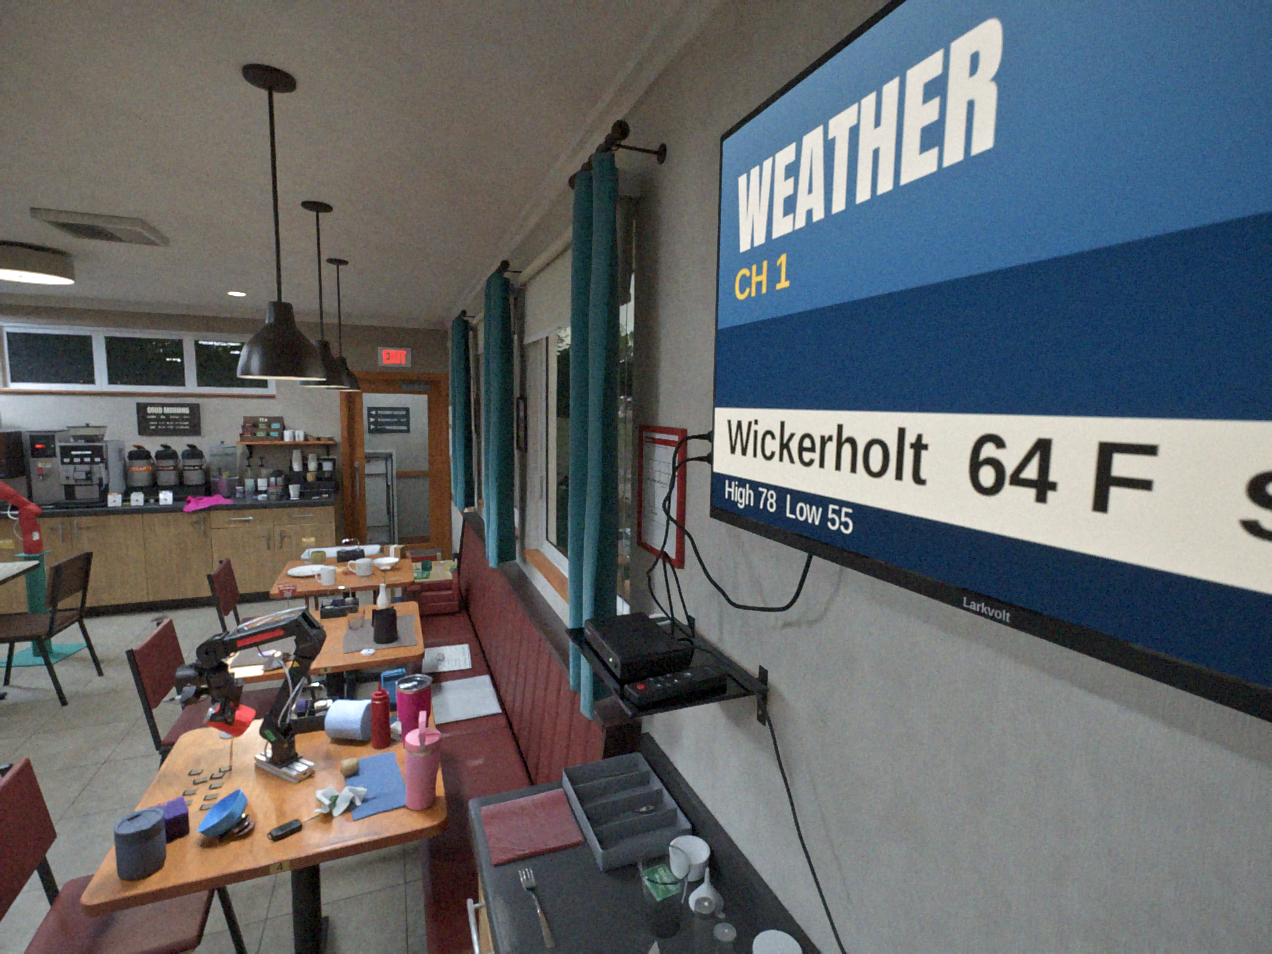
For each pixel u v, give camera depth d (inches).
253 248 135.31
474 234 120.85
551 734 82.02
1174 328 17.20
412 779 63.48
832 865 36.48
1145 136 17.74
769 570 41.82
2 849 59.37
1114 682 21.91
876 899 33.17
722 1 44.73
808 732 38.30
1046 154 20.40
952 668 28.27
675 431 53.54
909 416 26.04
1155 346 17.64
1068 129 19.72
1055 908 24.09
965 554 23.66
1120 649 18.72
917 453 25.70
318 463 241.02
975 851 27.38
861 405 28.67
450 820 80.15
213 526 209.73
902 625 30.99
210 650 66.48
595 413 56.83
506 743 98.43
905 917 31.29
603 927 42.84
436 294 189.94
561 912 44.04
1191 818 19.88
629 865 48.63
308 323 235.93
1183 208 16.94
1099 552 19.18
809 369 32.14
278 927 84.43
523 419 115.38
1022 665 25.11
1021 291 21.32
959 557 23.92
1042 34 20.42
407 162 84.82
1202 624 16.78
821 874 37.46
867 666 33.36
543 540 113.05
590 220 58.94
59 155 84.47
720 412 40.88
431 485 262.16
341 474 245.76
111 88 65.76
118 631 189.16
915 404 25.73
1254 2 15.46
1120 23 18.26
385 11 51.91
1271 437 15.37
